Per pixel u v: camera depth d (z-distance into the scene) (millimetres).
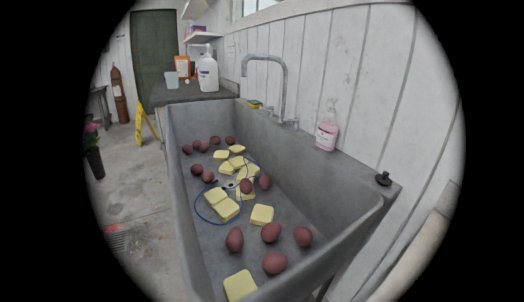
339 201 516
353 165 516
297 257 520
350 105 545
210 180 775
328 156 556
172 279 919
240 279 432
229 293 397
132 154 2103
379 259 529
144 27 2829
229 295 393
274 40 829
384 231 504
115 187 1535
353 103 533
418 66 356
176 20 3065
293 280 249
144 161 1991
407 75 393
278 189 801
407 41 363
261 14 870
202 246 527
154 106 1045
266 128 848
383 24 402
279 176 795
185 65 1925
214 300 371
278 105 903
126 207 1346
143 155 2107
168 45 3204
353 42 489
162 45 3144
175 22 3092
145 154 2133
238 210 661
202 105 1099
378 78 449
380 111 463
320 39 592
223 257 503
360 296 616
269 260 454
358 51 482
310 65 659
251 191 722
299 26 666
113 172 1733
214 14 1591
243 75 626
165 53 3233
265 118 860
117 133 2624
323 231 588
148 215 1315
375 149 496
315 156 583
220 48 1580
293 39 712
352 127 552
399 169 442
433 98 342
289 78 785
